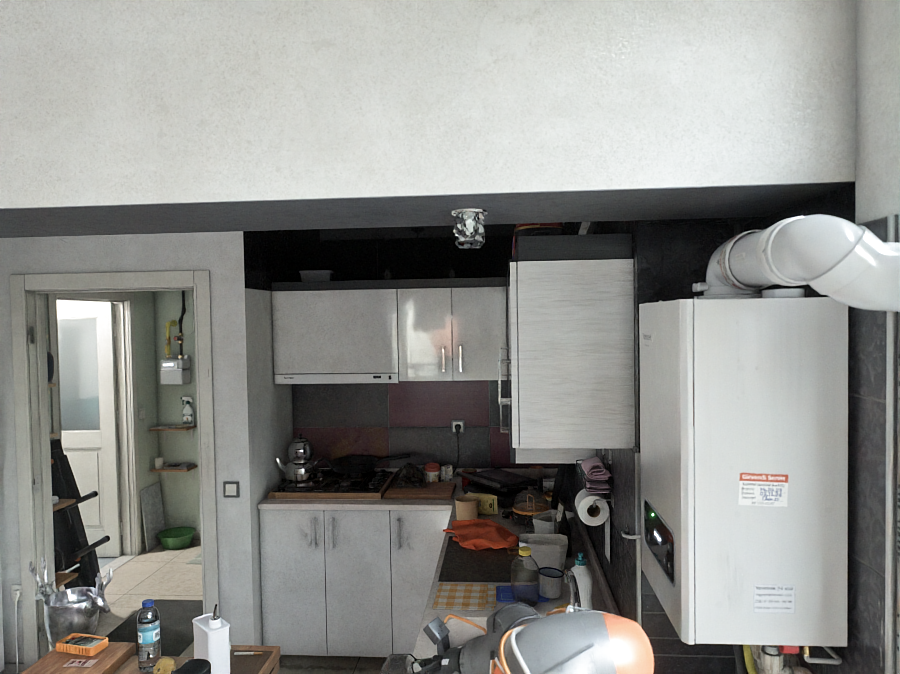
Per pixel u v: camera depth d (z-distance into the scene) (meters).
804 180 1.183
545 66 1.212
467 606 2.164
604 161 1.209
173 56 1.267
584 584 1.876
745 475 1.194
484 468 3.943
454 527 2.977
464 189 1.231
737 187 1.206
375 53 1.236
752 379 1.188
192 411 5.563
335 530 3.431
